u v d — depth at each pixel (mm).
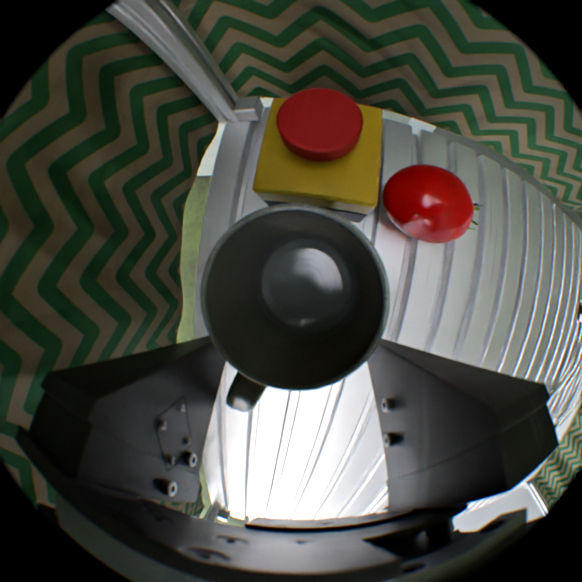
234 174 164
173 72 80
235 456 206
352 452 188
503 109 67
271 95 145
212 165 776
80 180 67
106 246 97
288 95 143
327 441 185
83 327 81
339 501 200
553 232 120
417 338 161
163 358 61
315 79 117
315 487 199
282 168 107
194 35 56
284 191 109
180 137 126
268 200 129
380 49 70
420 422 52
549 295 130
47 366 54
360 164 101
